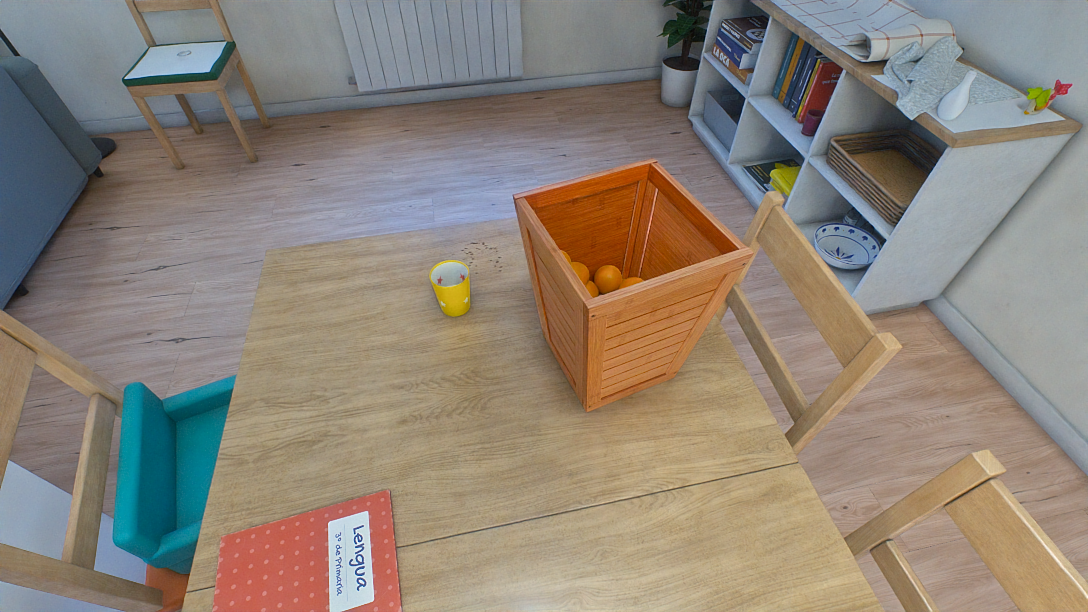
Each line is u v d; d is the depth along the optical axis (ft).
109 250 7.408
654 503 2.486
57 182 7.455
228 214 7.959
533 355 3.082
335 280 3.512
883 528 2.595
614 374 2.603
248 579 2.249
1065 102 4.845
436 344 3.140
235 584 2.236
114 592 2.714
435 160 8.955
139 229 7.722
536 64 10.331
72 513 2.723
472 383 2.950
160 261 7.249
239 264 7.203
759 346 3.553
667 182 2.538
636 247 2.941
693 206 2.400
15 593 3.116
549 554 2.332
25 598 3.174
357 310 3.328
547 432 2.741
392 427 2.764
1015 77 5.233
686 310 2.378
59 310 6.634
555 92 10.650
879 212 5.654
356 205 8.102
